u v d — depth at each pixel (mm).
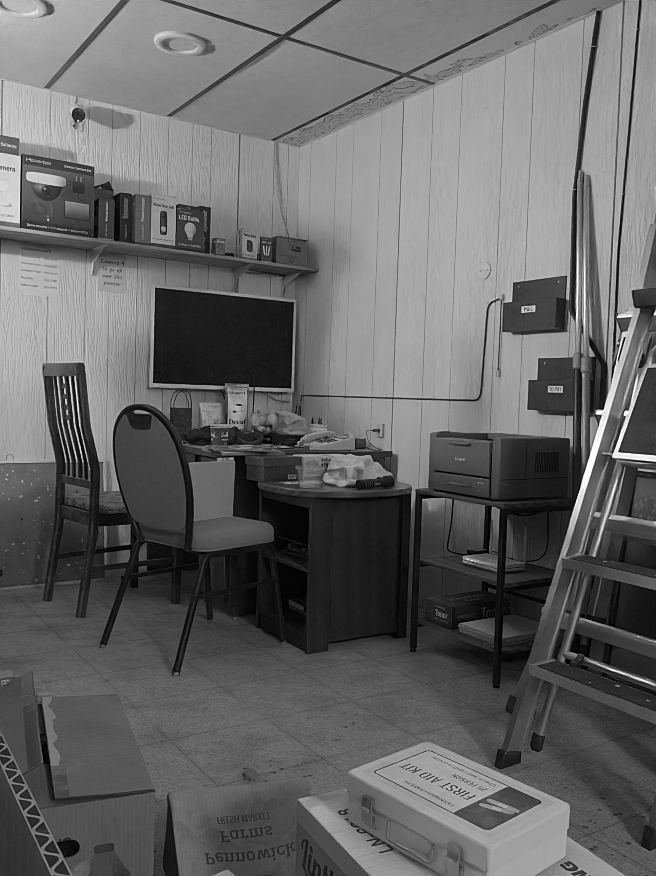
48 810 1332
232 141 4409
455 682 2779
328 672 2838
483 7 2921
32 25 3192
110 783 1402
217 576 3503
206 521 3083
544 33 3115
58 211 3703
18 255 3838
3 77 3737
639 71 2789
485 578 2805
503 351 3317
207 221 4175
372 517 3162
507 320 3227
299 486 3116
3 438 3849
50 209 3684
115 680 2690
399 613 3259
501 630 2731
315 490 3000
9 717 1554
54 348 3955
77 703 1750
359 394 4151
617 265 2854
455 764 1225
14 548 3856
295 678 2766
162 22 3129
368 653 3064
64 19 3131
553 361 3095
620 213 2844
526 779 2077
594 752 2253
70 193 3728
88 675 2729
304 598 3294
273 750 2198
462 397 3518
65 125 3923
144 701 2516
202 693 2599
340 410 4294
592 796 1998
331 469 3218
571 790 2026
